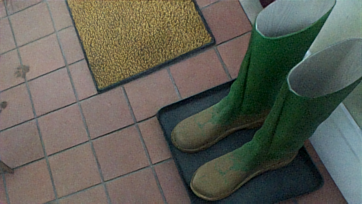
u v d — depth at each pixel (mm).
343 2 711
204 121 946
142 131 1051
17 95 1194
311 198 893
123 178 1019
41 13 1279
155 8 1165
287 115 664
